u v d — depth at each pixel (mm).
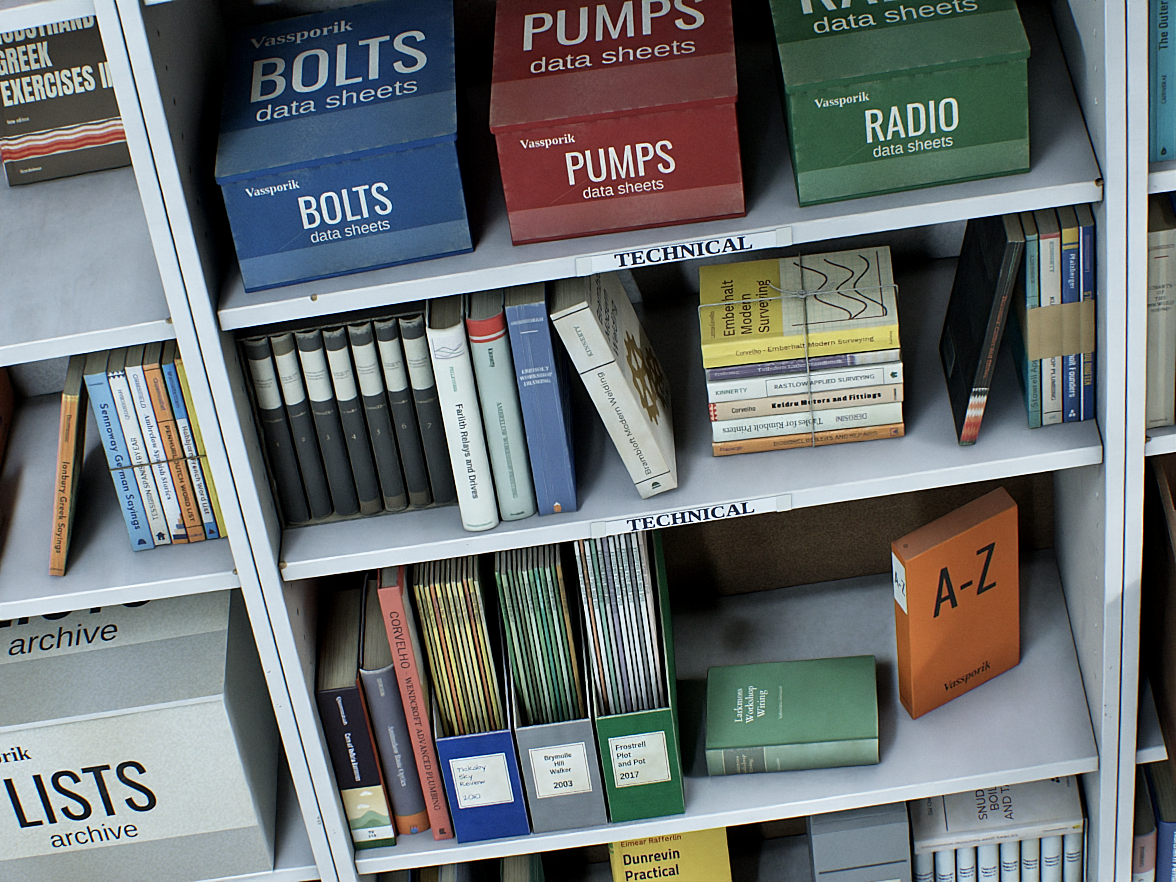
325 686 2290
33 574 2214
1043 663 2443
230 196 1971
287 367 2104
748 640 2528
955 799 2490
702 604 2574
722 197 1986
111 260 2091
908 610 2331
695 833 2558
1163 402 2113
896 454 2156
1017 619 2409
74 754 2292
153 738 2285
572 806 2367
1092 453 2128
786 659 2501
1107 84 1900
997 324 2073
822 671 2432
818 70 1936
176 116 1937
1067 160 1990
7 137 2172
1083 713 2388
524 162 1969
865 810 2417
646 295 2357
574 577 2397
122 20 1843
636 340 2173
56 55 2138
